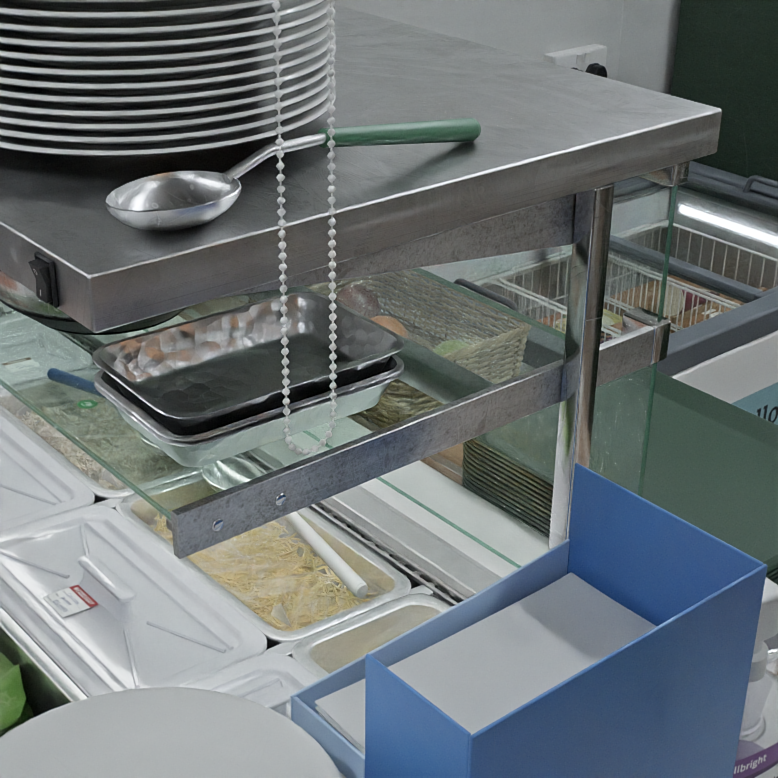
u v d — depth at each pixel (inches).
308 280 33.79
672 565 36.34
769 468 59.98
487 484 61.33
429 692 34.36
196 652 49.50
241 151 36.48
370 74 43.97
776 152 104.66
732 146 107.67
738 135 106.93
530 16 99.32
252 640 49.91
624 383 67.20
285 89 35.11
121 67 34.74
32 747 31.82
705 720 34.72
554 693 29.56
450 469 65.85
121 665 48.55
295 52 34.98
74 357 72.01
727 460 60.56
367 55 46.25
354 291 77.60
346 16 51.72
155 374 39.11
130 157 35.89
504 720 28.67
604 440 62.04
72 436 66.26
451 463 66.31
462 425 39.65
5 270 32.03
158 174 32.07
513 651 35.96
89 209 32.28
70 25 34.38
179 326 39.58
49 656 48.63
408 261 35.80
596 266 39.73
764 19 102.15
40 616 50.89
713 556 35.09
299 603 54.36
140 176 34.51
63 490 59.44
